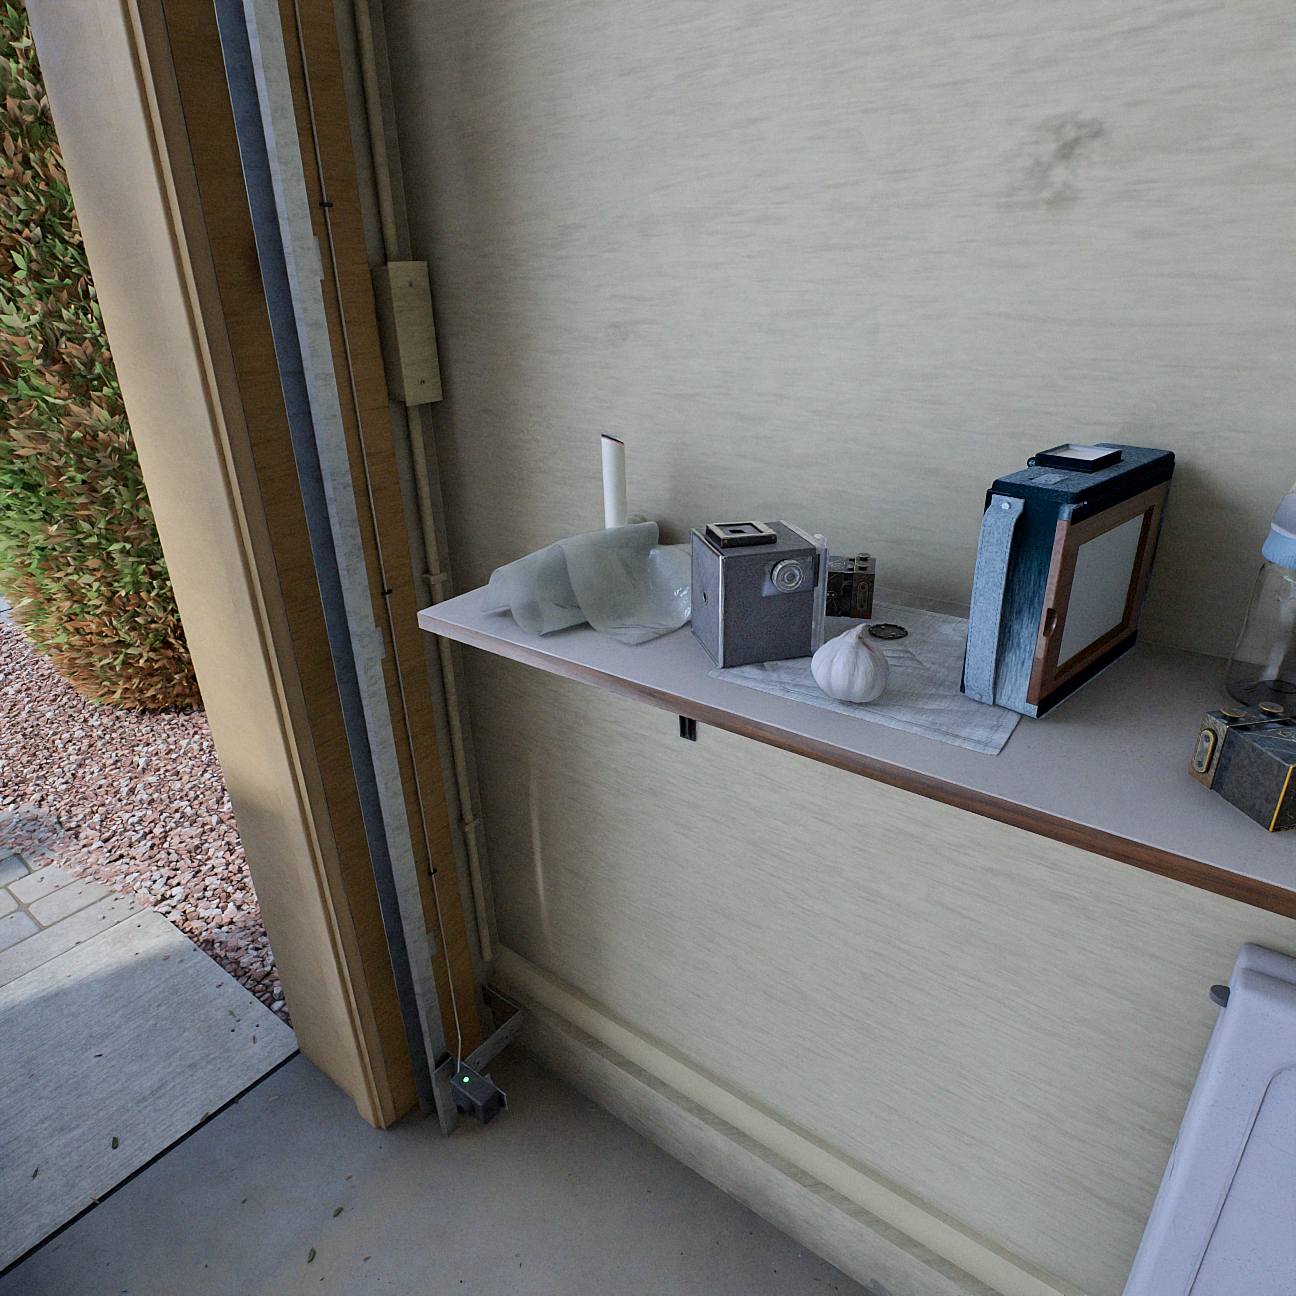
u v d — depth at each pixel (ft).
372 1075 4.136
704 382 2.690
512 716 3.919
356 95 2.975
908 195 2.136
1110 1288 2.916
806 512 2.625
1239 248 1.770
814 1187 3.594
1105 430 2.045
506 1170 4.106
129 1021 4.995
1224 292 1.812
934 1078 3.088
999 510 1.676
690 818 3.417
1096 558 1.788
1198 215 1.794
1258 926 2.211
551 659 2.184
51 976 5.337
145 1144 4.262
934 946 2.887
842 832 2.964
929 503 2.377
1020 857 2.574
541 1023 4.504
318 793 3.532
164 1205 3.970
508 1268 3.688
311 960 4.141
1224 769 1.504
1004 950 2.720
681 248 2.579
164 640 8.478
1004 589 1.702
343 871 3.711
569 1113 4.383
